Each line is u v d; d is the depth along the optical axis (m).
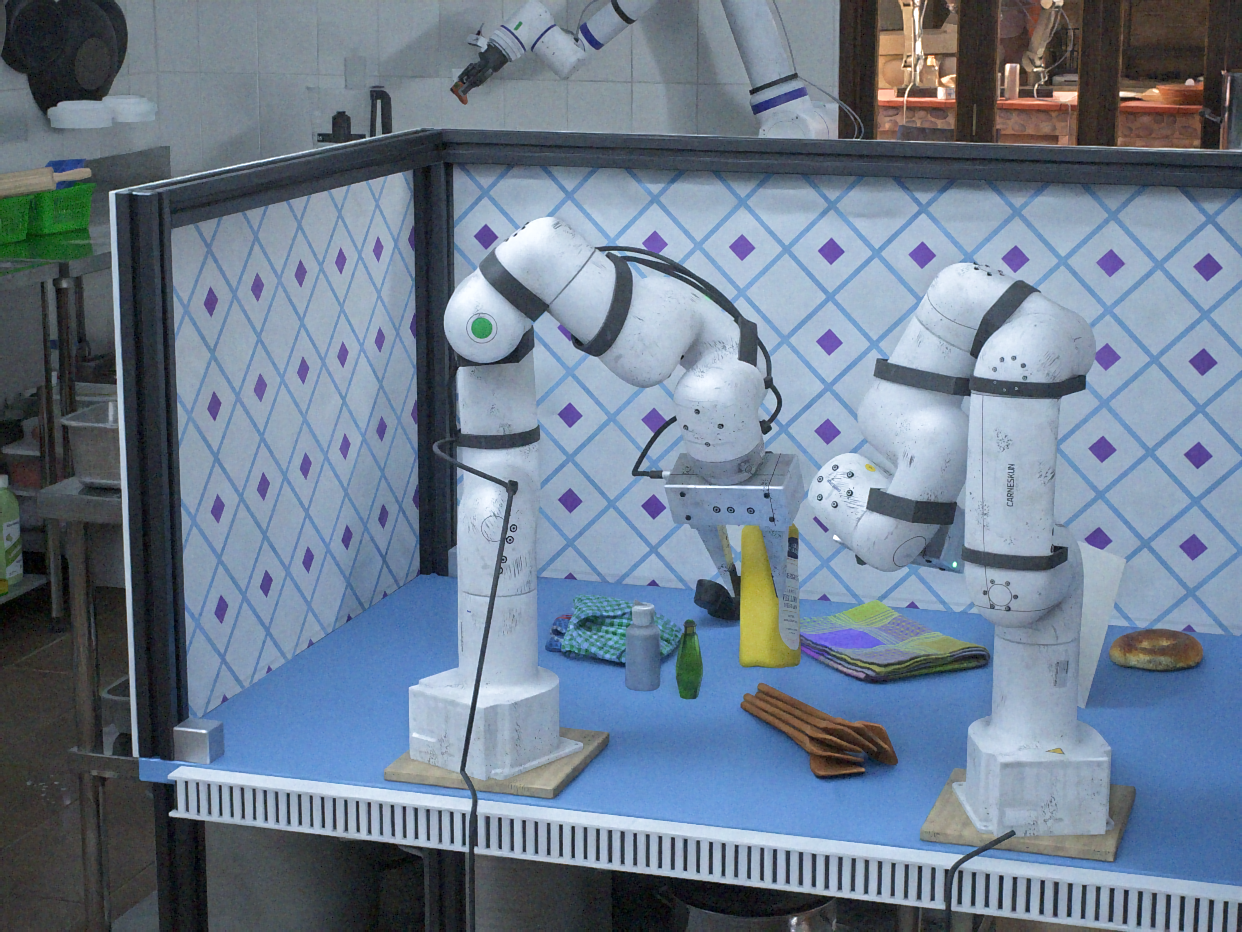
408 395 3.189
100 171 7.337
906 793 2.453
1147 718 2.684
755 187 3.063
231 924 3.617
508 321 2.409
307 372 2.888
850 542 2.357
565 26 7.286
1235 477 2.957
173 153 7.754
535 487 2.547
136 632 2.523
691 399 2.424
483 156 3.120
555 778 2.456
